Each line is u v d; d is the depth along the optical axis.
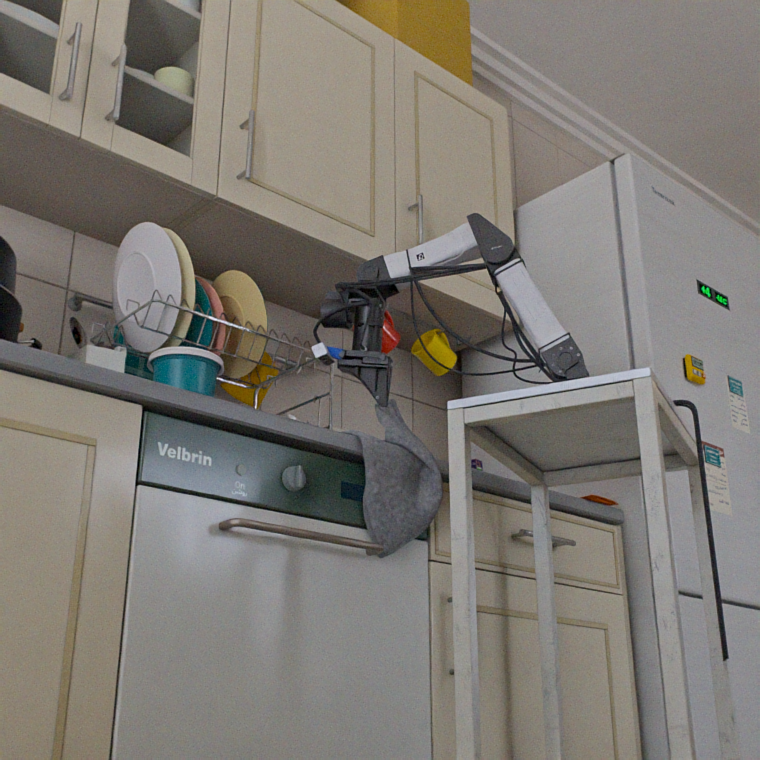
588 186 2.668
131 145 1.919
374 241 2.328
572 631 2.036
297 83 2.297
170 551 1.451
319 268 2.328
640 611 2.226
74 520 1.362
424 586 1.784
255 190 2.111
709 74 3.598
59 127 1.817
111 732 1.316
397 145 2.489
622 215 2.554
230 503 1.547
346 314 1.928
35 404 1.370
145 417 1.486
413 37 2.709
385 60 2.553
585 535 2.158
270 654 1.520
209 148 2.054
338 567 1.659
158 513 1.455
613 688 2.077
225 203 2.060
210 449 1.548
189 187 2.003
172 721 1.379
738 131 3.922
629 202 2.548
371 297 1.954
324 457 1.705
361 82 2.460
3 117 1.783
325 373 2.558
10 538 1.295
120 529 1.406
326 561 1.645
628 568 2.277
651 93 3.697
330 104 2.356
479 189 2.682
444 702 1.739
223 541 1.518
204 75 2.102
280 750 1.485
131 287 1.974
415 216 2.460
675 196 2.708
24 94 1.786
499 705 1.831
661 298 2.492
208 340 1.972
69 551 1.345
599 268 2.567
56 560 1.329
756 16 3.321
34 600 1.294
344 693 1.596
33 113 1.788
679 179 4.185
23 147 1.869
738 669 2.255
